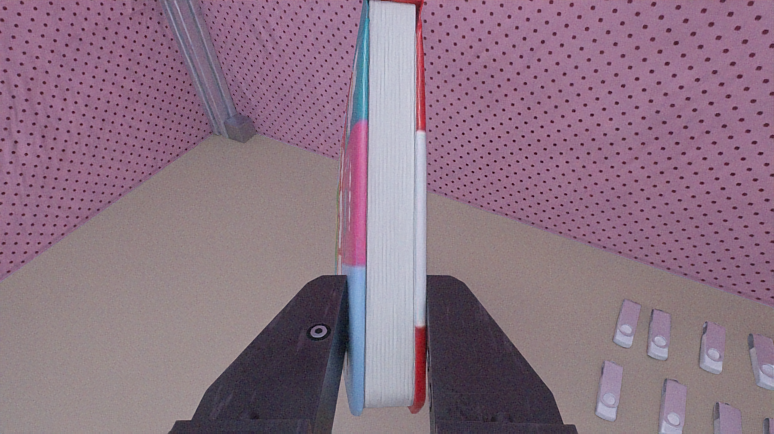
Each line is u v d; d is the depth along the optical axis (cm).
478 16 47.2
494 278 56.8
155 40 67.5
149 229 65.8
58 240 64.7
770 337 49.5
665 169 47.8
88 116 62.6
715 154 44.2
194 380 48.6
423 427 44.1
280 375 12.8
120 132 67.5
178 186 72.7
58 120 59.4
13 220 58.6
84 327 54.0
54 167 60.9
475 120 56.1
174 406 46.6
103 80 62.8
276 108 75.0
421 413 45.1
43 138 58.5
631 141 47.7
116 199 70.6
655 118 44.9
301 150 78.5
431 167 65.6
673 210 50.5
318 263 59.8
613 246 58.2
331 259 60.2
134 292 57.5
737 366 47.3
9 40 52.0
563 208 58.3
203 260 61.0
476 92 53.4
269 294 56.5
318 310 15.4
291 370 13.0
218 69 74.9
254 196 70.1
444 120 58.6
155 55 68.3
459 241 61.6
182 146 78.3
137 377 49.1
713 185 46.4
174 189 72.2
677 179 47.9
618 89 44.8
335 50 60.2
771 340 47.9
